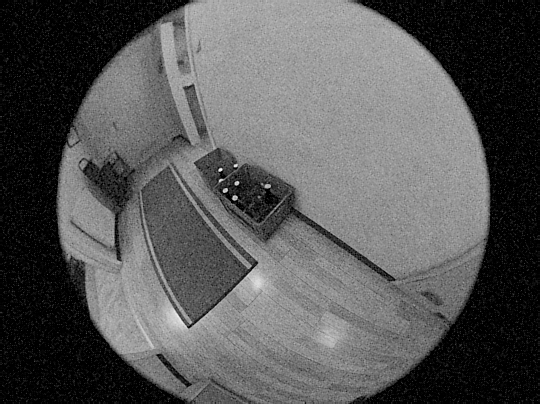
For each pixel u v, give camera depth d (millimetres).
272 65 270
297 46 175
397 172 259
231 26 140
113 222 640
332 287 583
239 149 802
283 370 278
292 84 298
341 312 485
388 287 509
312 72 230
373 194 373
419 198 229
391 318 363
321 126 355
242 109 519
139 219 837
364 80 163
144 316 345
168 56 405
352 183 416
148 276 553
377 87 154
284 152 557
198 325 433
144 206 924
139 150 1311
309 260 688
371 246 528
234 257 700
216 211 894
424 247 262
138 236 732
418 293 325
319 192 577
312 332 435
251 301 557
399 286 462
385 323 356
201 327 428
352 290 554
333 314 486
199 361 257
